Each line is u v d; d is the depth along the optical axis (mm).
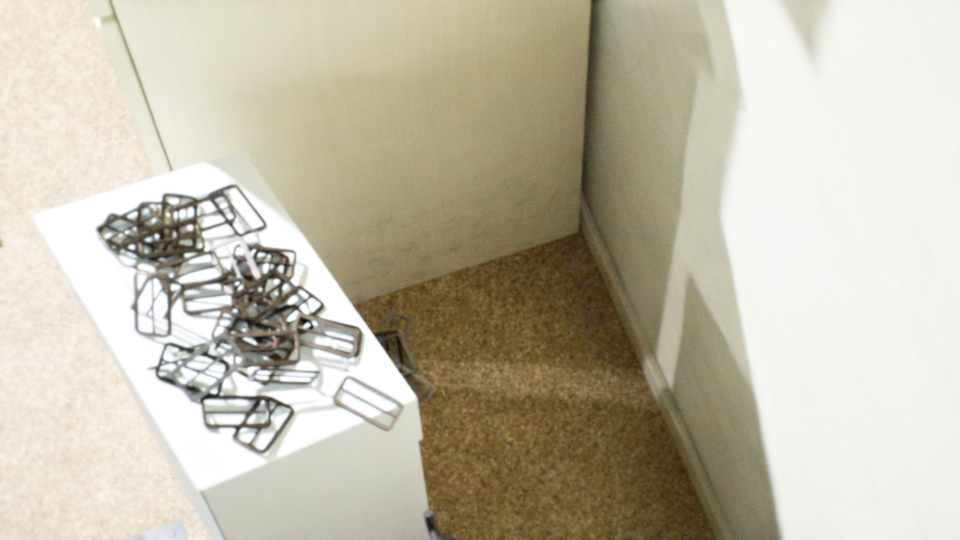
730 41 1350
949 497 1187
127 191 1508
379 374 1449
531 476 1946
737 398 1667
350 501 1546
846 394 1338
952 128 998
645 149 1720
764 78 1297
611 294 2048
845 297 1271
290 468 1399
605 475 1943
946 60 978
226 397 1390
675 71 1528
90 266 1443
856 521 1413
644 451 1956
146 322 1421
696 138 1528
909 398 1204
